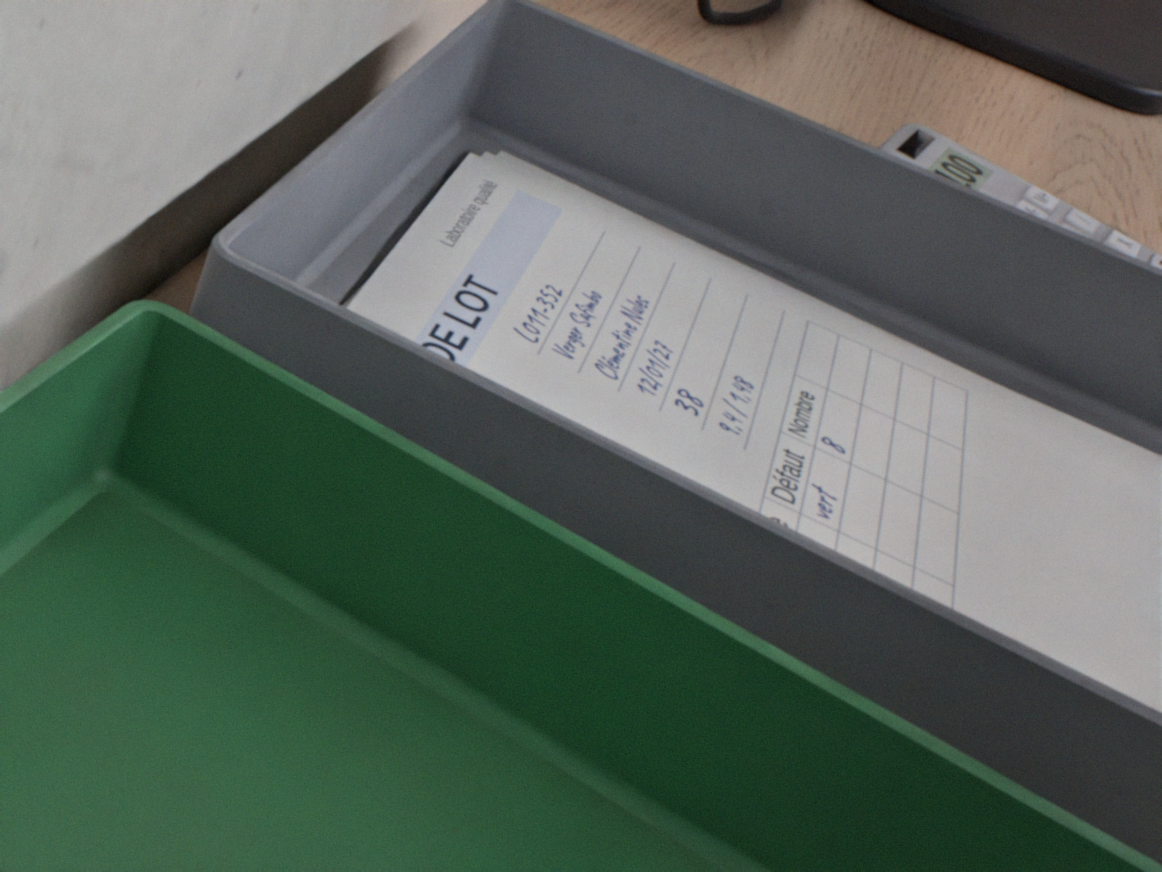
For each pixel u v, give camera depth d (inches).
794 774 12.60
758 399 18.99
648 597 12.64
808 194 21.67
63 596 13.85
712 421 18.36
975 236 20.90
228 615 14.15
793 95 28.15
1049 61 31.99
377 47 22.36
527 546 13.04
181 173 17.81
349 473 13.70
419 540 13.60
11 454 13.08
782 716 12.44
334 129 22.51
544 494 14.54
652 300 20.31
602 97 22.41
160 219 17.95
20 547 14.16
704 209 22.43
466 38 21.17
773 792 12.77
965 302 21.33
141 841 12.00
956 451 19.13
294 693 13.58
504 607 13.42
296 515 14.21
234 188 19.79
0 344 15.65
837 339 20.66
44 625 13.52
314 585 14.44
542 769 13.57
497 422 14.43
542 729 13.74
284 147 20.80
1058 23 33.63
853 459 18.43
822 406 19.22
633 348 19.24
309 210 17.72
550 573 13.03
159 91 16.02
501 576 13.30
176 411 14.45
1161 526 18.88
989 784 11.75
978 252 20.97
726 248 22.32
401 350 14.57
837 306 21.72
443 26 25.15
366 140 18.63
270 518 14.38
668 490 13.93
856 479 18.11
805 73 29.18
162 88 16.05
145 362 14.40
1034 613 16.85
